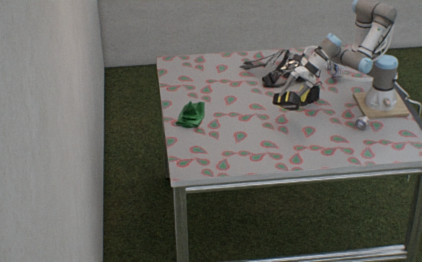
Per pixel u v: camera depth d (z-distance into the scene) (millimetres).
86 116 3007
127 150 4053
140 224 3540
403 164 2767
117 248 3402
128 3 4615
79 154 2560
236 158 2793
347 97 3152
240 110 3076
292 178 2756
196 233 3481
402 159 2774
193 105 3058
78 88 2721
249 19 4773
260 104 3114
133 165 3937
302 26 4845
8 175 1221
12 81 1326
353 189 3743
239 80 3284
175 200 2749
